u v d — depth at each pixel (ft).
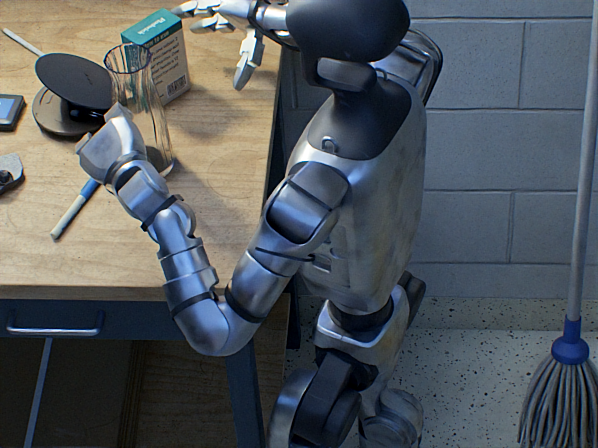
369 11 5.125
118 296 6.292
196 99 7.110
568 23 7.687
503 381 9.275
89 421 7.890
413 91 5.774
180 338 6.646
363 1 5.134
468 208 8.771
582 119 8.180
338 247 5.751
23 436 7.841
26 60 7.406
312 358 9.497
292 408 6.402
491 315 9.474
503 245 8.992
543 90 8.042
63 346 8.286
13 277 6.310
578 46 7.797
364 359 6.383
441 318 9.532
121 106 6.014
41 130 7.005
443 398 9.203
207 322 5.540
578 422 8.781
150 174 5.630
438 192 8.688
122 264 6.331
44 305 6.537
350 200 5.486
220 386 8.626
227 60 7.317
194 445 8.326
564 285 9.227
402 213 5.888
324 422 6.358
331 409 6.357
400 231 5.964
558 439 8.652
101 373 8.128
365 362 6.394
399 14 5.198
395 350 6.557
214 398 8.563
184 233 5.573
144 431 8.417
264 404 8.511
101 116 6.957
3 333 6.709
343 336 6.371
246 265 5.457
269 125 6.941
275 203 5.375
